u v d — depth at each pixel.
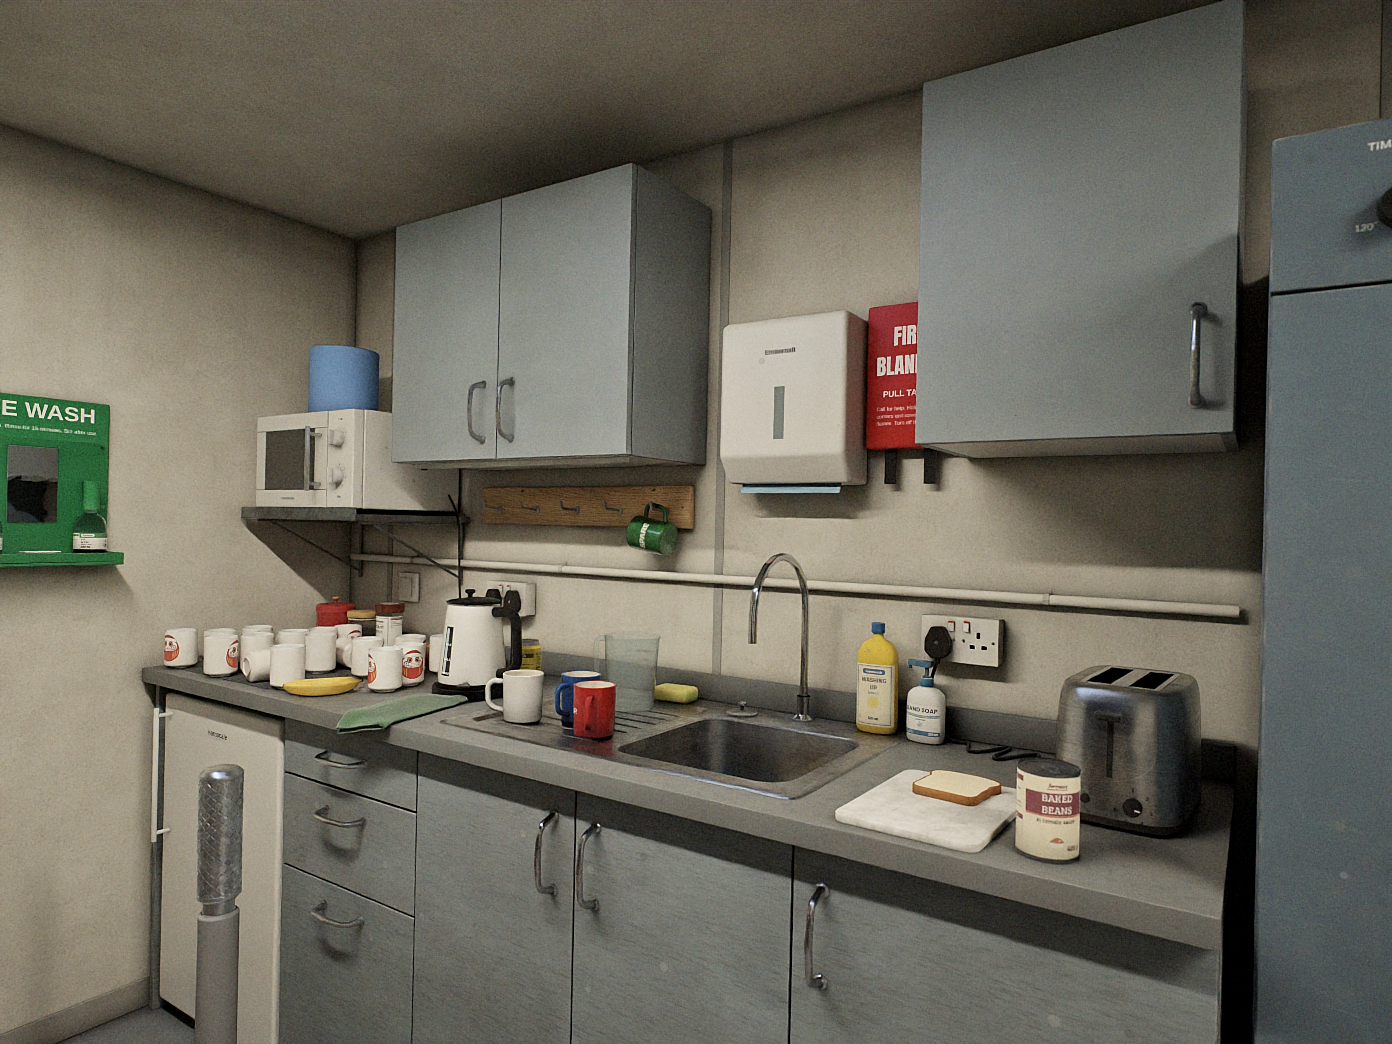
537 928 1.485
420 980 1.654
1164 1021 0.956
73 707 2.114
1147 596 1.488
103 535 2.083
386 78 1.728
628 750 1.565
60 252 2.073
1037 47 1.567
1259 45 1.406
